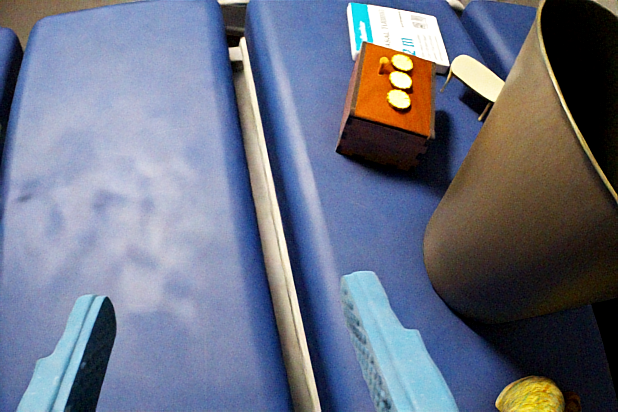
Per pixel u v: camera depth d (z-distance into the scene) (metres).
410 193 0.554
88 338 0.121
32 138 0.523
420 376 0.103
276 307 0.644
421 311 0.484
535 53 0.282
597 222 0.239
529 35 0.307
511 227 0.328
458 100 0.643
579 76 0.390
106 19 0.638
